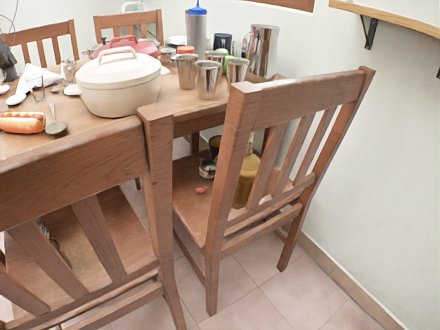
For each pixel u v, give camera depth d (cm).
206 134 169.4
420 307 65.0
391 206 71.0
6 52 76.1
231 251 70.9
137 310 88.2
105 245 36.0
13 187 20.3
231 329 84.4
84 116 60.5
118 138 25.6
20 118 50.4
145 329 82.3
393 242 72.4
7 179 19.5
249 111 35.4
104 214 72.6
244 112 35.0
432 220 58.9
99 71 54.4
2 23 156.1
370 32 61.1
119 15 124.6
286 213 79.3
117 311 51.9
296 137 51.9
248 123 37.1
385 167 70.2
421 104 55.3
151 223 41.3
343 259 94.7
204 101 69.5
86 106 65.2
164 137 28.4
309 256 113.5
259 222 129.1
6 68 80.5
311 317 87.6
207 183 86.6
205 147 174.9
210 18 126.0
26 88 70.8
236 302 93.8
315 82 41.8
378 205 75.4
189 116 65.0
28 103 66.9
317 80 41.9
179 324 74.0
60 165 22.7
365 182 78.2
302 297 95.2
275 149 49.5
